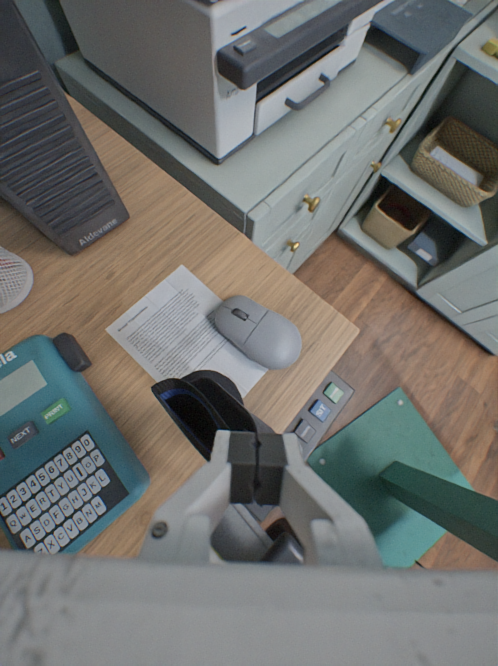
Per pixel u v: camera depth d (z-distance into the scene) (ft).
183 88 1.022
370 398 3.371
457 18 1.631
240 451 0.255
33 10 1.233
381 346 3.597
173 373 0.887
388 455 3.143
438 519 2.280
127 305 0.942
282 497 0.248
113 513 0.654
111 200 0.892
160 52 0.964
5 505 0.630
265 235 1.512
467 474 3.203
